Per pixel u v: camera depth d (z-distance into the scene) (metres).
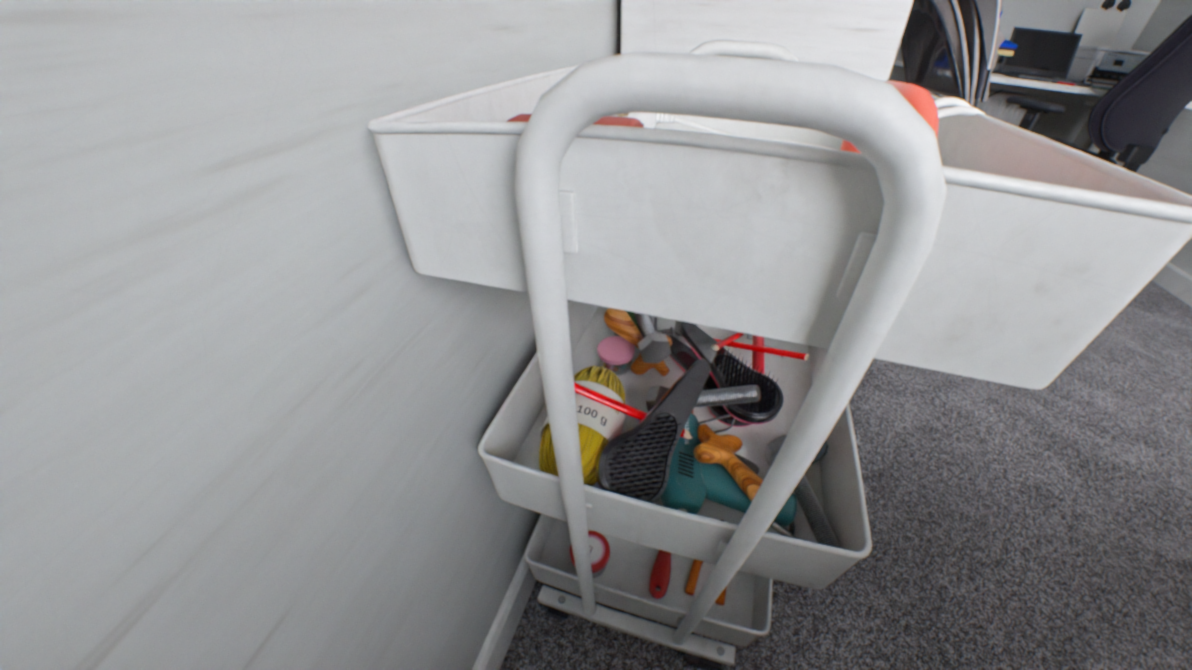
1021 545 0.677
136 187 0.121
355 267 0.228
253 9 0.142
